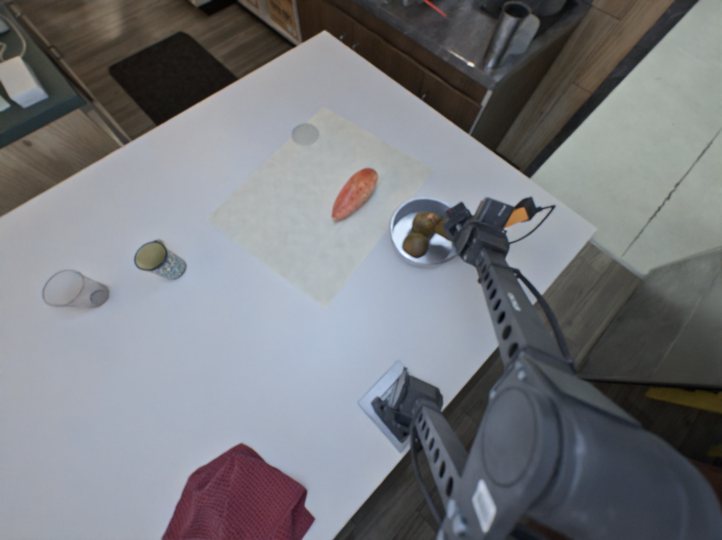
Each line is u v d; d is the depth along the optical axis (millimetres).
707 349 988
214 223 830
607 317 1576
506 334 285
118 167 899
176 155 917
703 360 967
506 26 847
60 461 621
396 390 534
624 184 1891
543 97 1428
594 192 1867
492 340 717
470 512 160
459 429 1380
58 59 1439
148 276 772
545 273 782
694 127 2071
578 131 2051
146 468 618
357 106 997
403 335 721
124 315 735
